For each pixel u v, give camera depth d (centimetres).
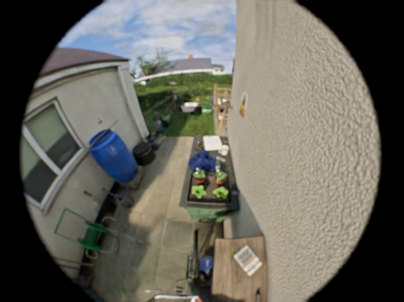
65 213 54.3
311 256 8.2
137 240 107.5
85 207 91.9
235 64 77.2
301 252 11.6
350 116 5.5
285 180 26.4
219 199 69.9
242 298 12.9
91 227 75.5
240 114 76.7
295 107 21.1
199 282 27.0
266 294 11.7
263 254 25.0
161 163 225.8
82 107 86.1
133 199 158.6
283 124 27.9
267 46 25.0
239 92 76.0
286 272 12.0
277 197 29.2
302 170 19.6
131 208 145.4
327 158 12.0
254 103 50.0
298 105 19.8
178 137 303.7
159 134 310.4
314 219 12.3
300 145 20.7
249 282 17.6
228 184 81.7
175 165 220.4
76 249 46.5
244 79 60.7
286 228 20.7
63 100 51.6
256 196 45.6
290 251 15.2
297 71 16.2
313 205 13.9
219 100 325.1
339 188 8.1
